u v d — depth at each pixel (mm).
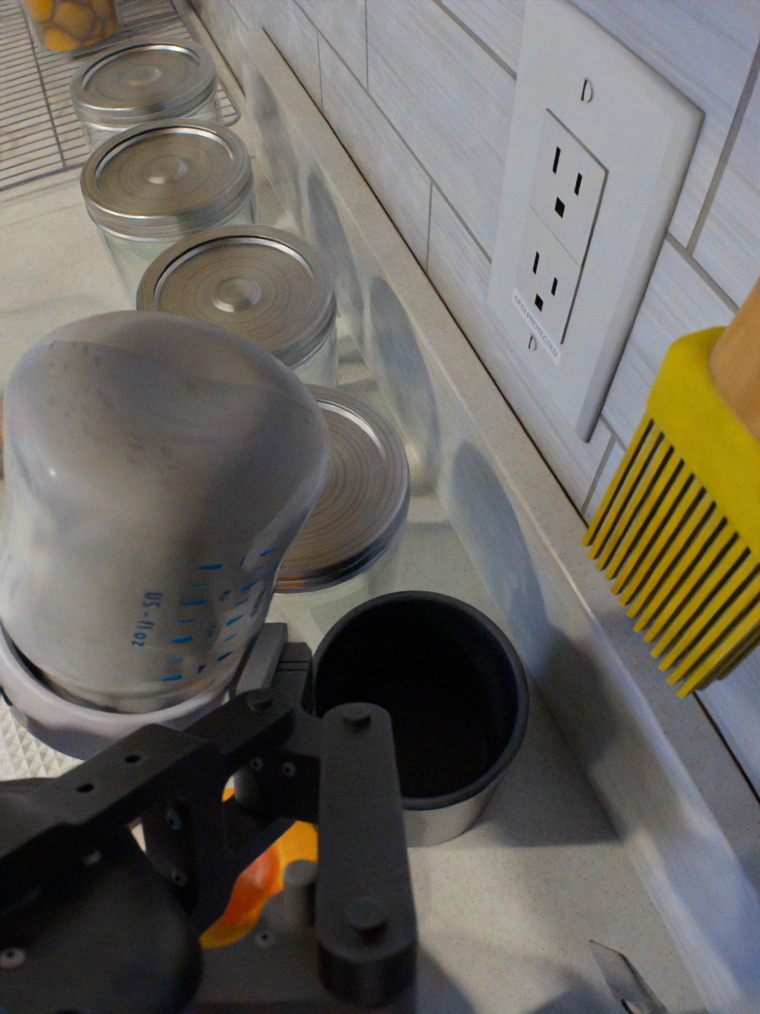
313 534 281
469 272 330
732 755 257
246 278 352
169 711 169
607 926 315
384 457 297
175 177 392
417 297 370
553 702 355
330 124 449
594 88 199
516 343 298
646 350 227
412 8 292
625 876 325
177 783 115
